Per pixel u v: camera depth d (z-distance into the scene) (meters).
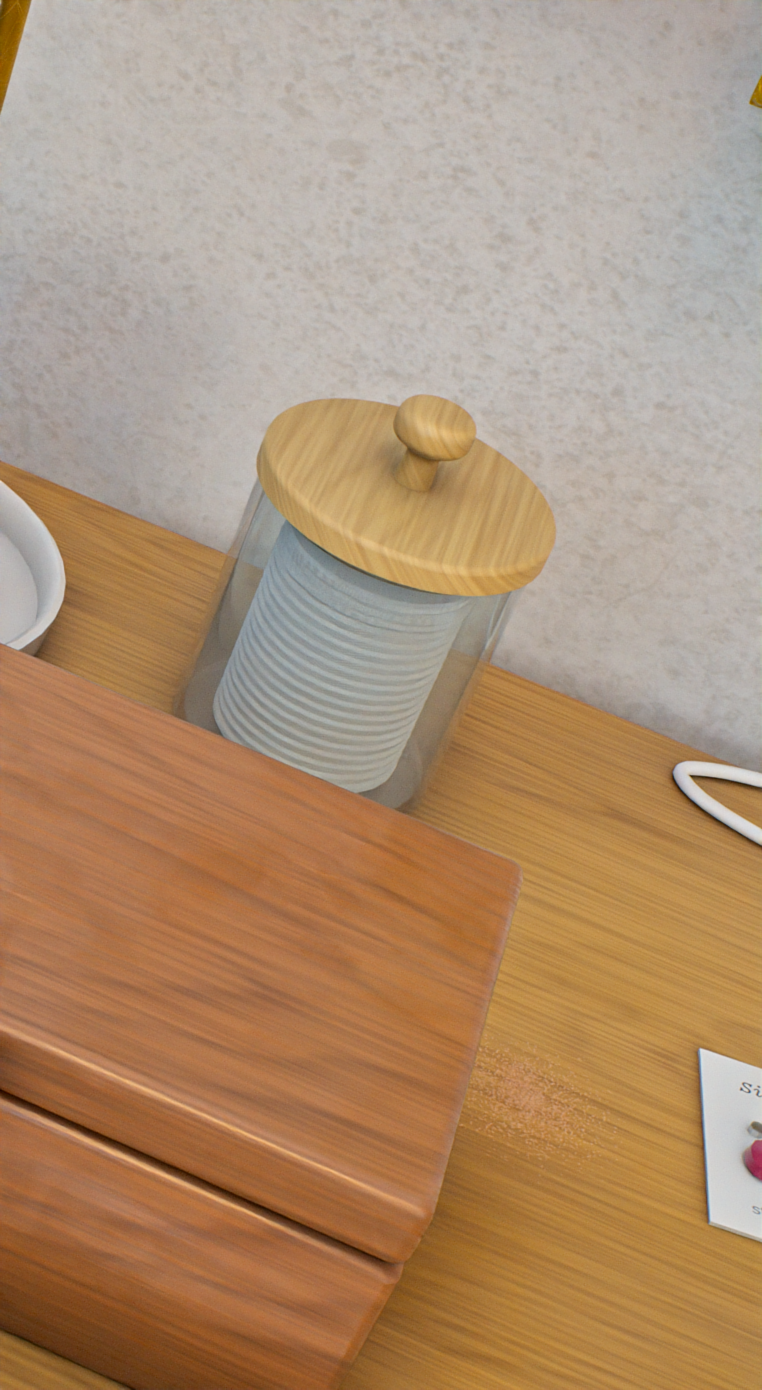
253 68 0.751
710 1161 0.624
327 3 0.733
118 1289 0.504
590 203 0.740
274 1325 0.495
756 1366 0.574
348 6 0.732
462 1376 0.547
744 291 0.739
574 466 0.786
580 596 0.810
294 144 0.760
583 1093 0.633
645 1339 0.571
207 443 0.824
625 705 0.826
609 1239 0.594
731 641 0.801
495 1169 0.602
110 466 0.840
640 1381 0.560
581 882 0.705
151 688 0.724
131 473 0.839
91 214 0.794
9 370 0.833
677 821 0.743
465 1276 0.572
